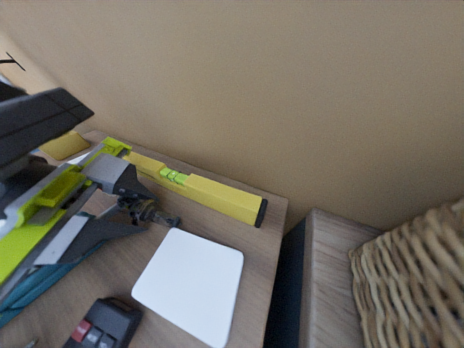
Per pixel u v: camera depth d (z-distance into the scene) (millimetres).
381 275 86
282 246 287
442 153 78
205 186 153
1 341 91
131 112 236
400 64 63
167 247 130
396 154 91
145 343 91
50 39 196
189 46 107
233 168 206
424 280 60
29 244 84
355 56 69
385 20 57
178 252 127
